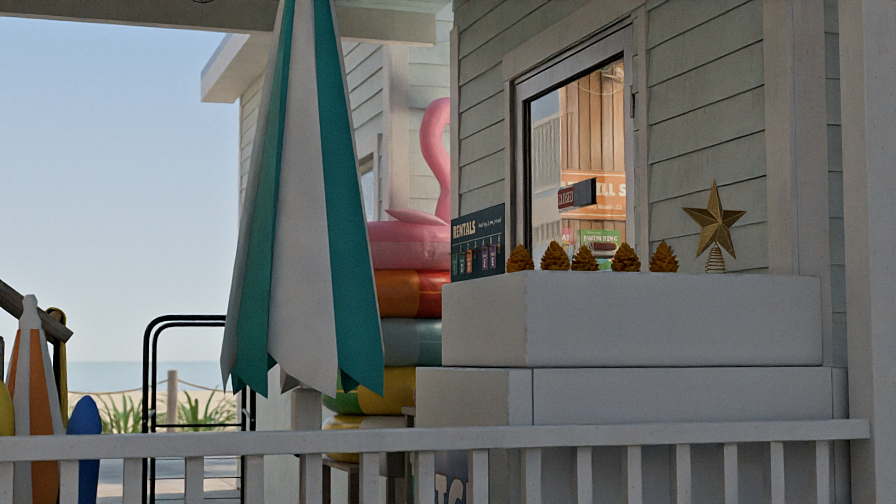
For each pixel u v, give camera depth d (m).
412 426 5.197
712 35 3.610
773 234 3.279
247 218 2.752
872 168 2.819
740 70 3.465
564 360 2.712
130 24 5.638
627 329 2.761
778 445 2.732
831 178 3.267
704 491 2.755
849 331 2.862
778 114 3.269
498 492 2.674
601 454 2.689
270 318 2.649
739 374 2.801
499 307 2.834
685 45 3.756
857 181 2.846
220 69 10.267
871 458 2.780
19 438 2.260
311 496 2.424
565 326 2.718
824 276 3.223
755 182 3.392
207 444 2.356
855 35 2.864
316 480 2.429
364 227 2.746
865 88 2.829
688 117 3.736
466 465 2.861
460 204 5.610
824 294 3.219
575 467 2.600
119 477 12.015
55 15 5.493
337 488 7.588
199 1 5.684
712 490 2.761
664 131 3.868
